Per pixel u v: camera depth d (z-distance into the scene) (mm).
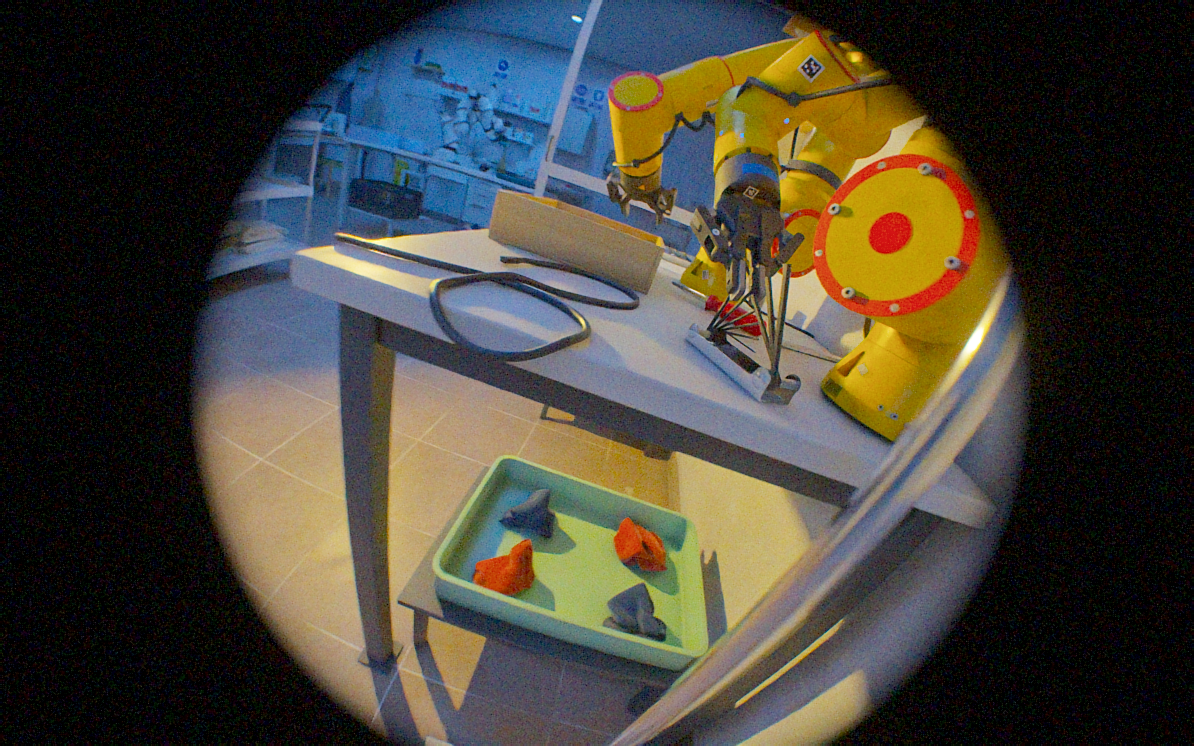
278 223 2666
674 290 700
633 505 898
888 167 222
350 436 371
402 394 1381
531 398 334
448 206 4625
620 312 420
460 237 496
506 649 745
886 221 226
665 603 751
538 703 669
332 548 789
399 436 1187
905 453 153
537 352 258
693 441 333
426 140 4801
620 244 540
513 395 1640
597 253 550
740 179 374
